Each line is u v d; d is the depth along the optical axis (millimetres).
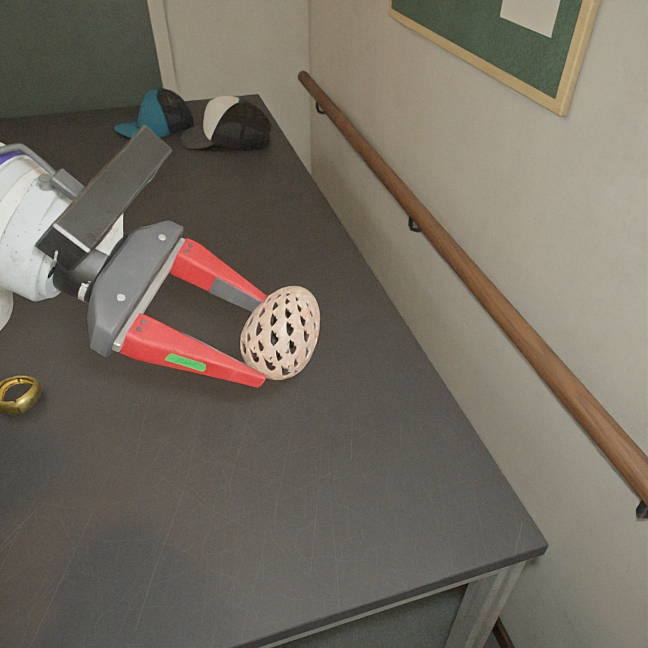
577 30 766
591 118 791
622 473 742
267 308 422
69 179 346
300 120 2322
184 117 1662
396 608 1482
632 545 875
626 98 726
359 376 898
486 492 734
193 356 403
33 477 754
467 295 1253
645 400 791
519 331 932
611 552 929
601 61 756
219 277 456
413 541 682
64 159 1543
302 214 1305
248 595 633
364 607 631
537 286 989
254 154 1568
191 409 845
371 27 1509
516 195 1000
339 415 835
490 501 723
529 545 678
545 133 893
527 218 981
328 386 881
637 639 907
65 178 344
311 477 752
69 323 1002
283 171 1483
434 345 1489
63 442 799
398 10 1292
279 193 1387
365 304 1042
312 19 2032
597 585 984
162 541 683
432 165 1303
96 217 336
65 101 2020
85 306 1040
